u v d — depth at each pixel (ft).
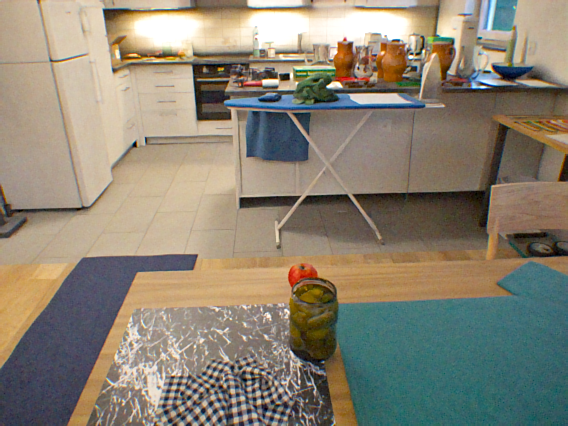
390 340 2.660
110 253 8.383
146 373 2.443
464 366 2.451
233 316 2.907
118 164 13.374
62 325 6.389
